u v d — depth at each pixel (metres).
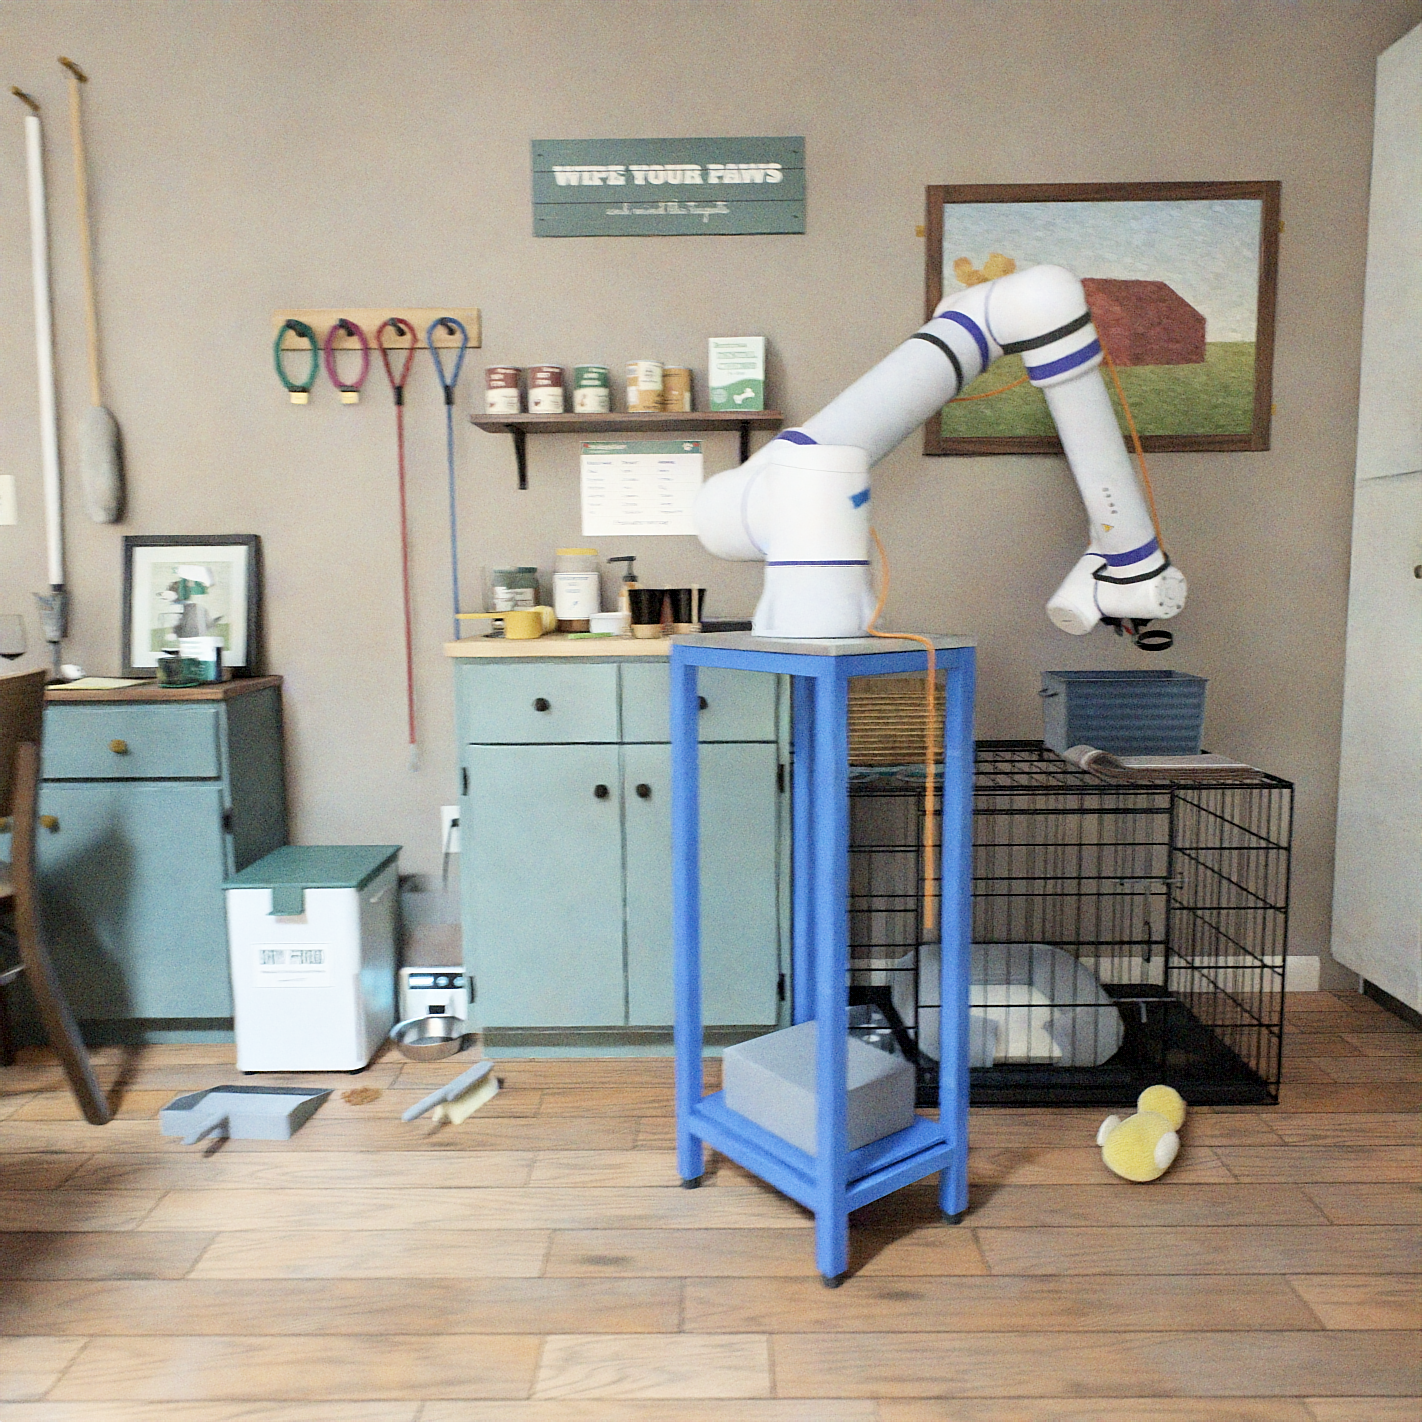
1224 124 2.618
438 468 2.719
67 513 2.737
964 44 2.603
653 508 2.723
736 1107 1.899
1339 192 2.633
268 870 2.460
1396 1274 1.697
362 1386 1.484
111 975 2.505
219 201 2.654
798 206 2.629
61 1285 1.703
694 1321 1.607
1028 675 2.764
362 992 2.407
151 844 2.471
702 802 2.343
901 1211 1.877
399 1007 2.675
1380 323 2.542
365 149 2.638
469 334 2.666
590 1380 1.491
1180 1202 1.896
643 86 2.618
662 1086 2.344
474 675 2.317
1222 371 2.668
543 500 2.726
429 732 2.791
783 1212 1.878
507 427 2.566
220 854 2.472
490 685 2.319
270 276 2.672
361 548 2.742
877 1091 1.794
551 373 2.550
